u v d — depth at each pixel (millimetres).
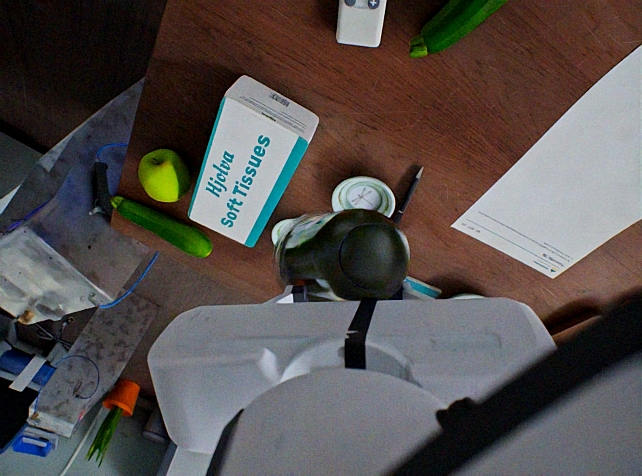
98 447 3084
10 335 3227
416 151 505
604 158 454
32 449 3111
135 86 975
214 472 102
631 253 545
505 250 592
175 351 165
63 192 744
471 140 479
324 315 201
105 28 1198
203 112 529
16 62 1358
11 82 1424
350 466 81
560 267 592
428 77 436
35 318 950
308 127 466
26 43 1296
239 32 442
